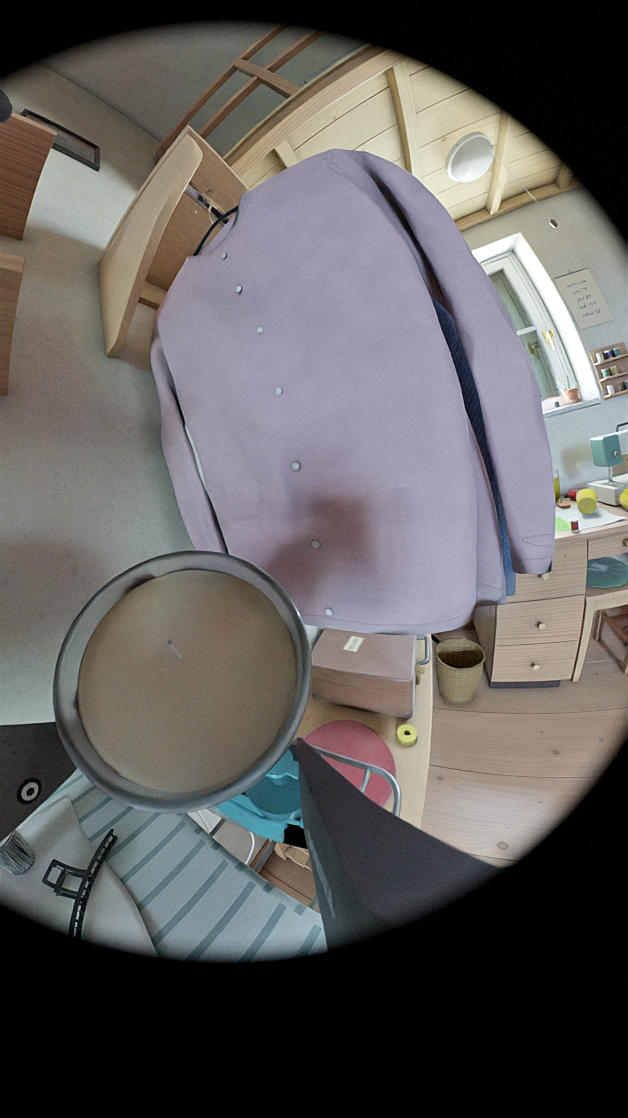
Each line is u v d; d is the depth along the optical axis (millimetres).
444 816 281
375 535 215
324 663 580
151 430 446
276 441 271
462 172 347
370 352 187
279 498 287
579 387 560
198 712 54
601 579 365
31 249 287
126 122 596
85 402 353
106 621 82
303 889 226
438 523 169
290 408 261
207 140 873
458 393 146
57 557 282
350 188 145
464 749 444
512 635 540
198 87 510
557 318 539
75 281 357
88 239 386
